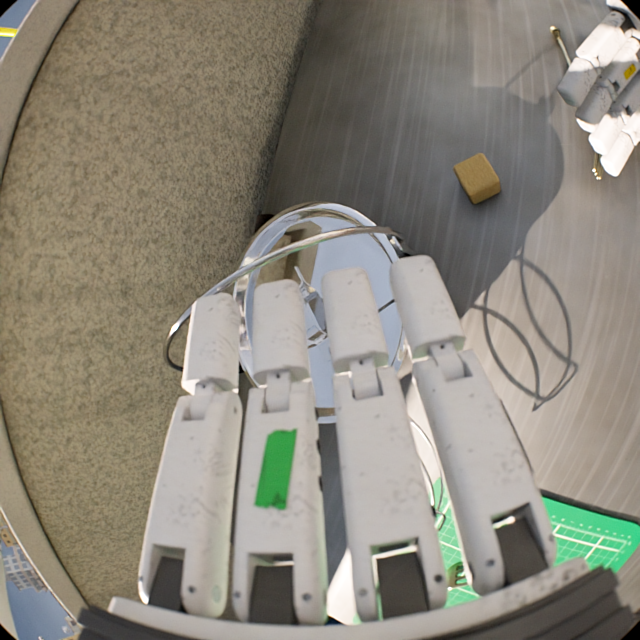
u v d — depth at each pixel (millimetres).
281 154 307
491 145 191
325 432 290
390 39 224
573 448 165
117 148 208
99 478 267
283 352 76
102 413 263
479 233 205
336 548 288
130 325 273
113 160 210
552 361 178
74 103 158
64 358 221
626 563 111
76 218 201
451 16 184
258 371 75
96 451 261
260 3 240
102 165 203
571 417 168
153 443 325
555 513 165
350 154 261
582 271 162
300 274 195
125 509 300
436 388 63
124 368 277
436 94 210
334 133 269
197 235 309
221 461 61
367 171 253
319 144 279
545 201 174
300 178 294
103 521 273
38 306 191
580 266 163
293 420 63
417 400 238
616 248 145
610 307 151
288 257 200
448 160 212
